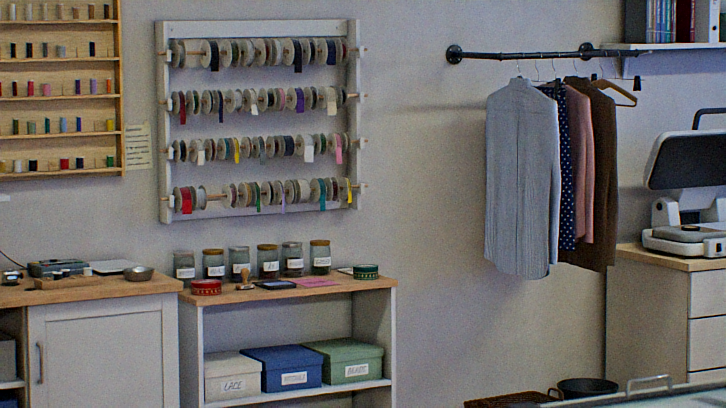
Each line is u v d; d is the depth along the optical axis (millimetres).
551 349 6774
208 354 5931
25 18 5563
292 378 5856
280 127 6074
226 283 5926
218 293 5701
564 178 6084
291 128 6096
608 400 3693
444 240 6469
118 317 5303
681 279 6401
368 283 5920
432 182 6415
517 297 6666
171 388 5414
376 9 6217
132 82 5778
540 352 6749
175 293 5386
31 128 5569
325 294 6196
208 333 5979
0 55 5535
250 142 5899
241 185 5929
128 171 5805
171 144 5872
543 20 6588
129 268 5448
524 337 6703
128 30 5751
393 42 6267
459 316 6540
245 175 6025
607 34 6747
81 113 5692
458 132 6449
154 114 5830
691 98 6993
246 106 5903
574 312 6812
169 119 5859
